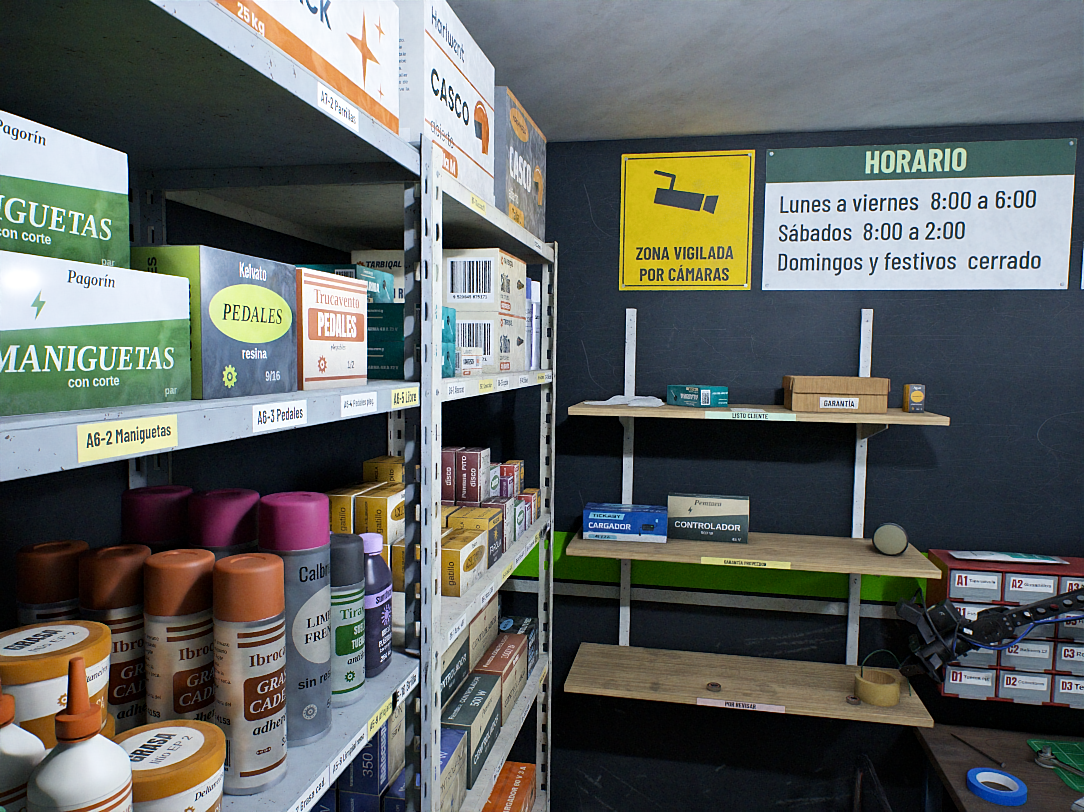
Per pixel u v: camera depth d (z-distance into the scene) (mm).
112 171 516
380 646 893
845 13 1282
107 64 623
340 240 1562
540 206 1670
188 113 750
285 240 1370
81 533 931
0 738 486
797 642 2056
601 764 2185
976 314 1916
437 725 1007
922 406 1787
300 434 1441
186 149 886
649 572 2119
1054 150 1855
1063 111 1772
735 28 1346
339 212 1276
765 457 2038
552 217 2101
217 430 530
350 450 1653
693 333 2051
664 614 2119
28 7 520
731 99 1719
